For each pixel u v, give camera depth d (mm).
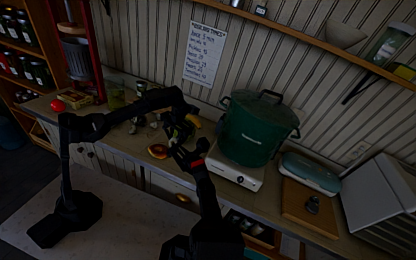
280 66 746
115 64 1054
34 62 953
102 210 715
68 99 826
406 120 684
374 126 755
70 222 636
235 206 708
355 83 675
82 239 624
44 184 1490
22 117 1504
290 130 584
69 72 845
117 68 1070
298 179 863
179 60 898
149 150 764
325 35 557
